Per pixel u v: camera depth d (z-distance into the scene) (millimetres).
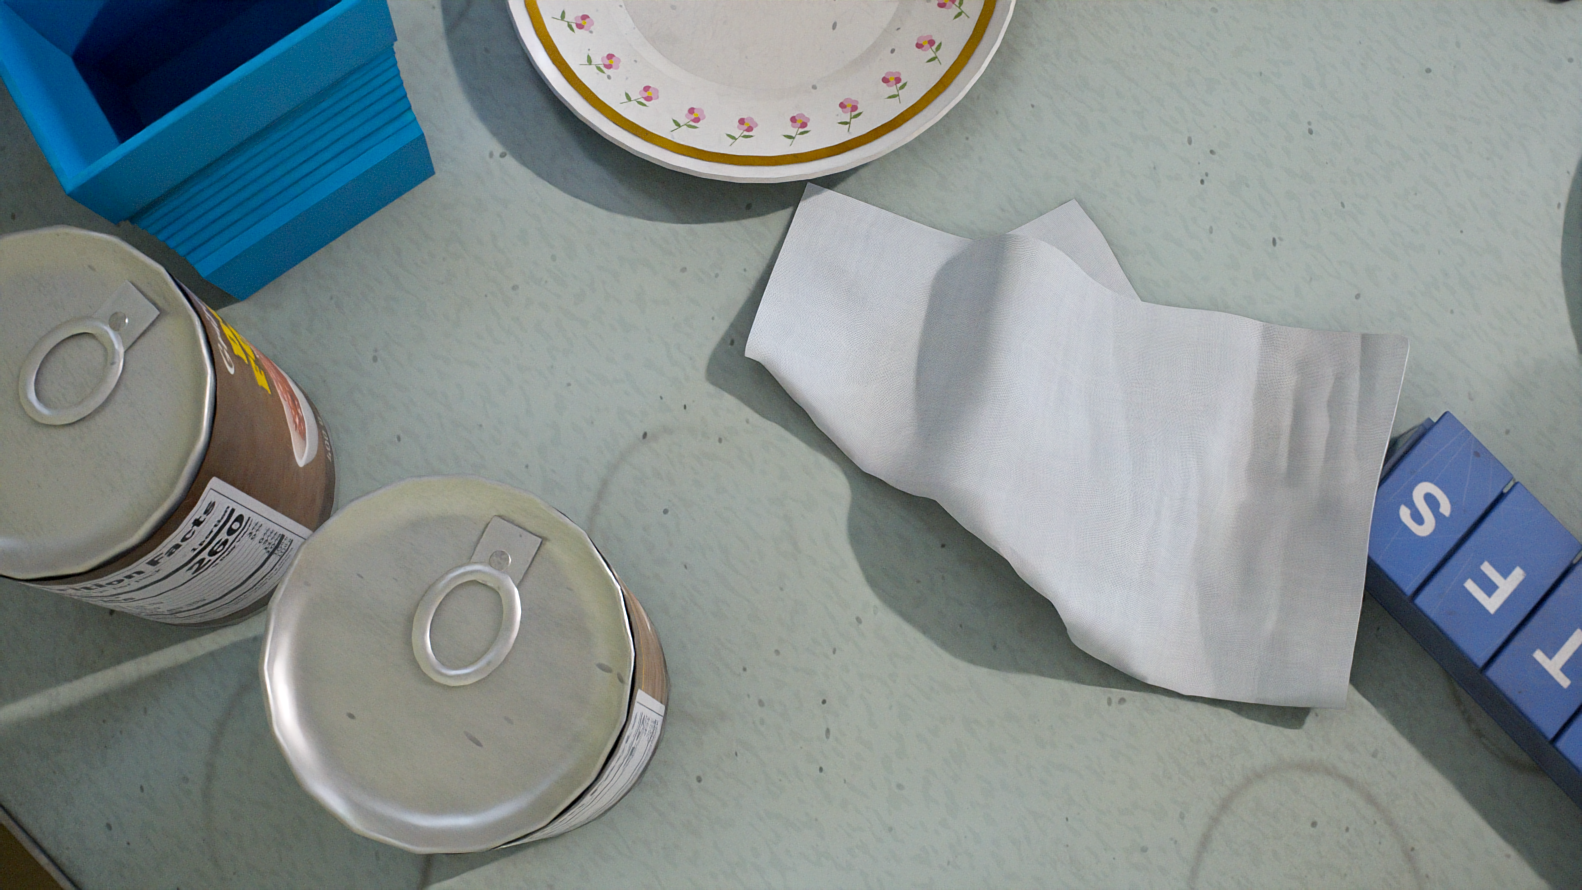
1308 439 448
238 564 399
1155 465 442
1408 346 442
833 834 435
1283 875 433
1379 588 450
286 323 464
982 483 428
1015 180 474
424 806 333
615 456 456
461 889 431
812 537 452
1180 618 444
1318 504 438
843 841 435
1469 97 481
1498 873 433
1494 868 434
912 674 444
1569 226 473
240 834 433
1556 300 468
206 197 415
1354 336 453
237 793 436
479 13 484
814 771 439
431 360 462
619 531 452
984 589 449
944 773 439
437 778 334
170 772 437
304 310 464
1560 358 464
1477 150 478
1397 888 432
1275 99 480
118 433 349
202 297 465
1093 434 445
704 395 460
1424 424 460
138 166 371
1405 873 433
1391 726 442
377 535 345
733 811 436
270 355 462
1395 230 472
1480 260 471
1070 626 427
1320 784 438
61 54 427
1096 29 484
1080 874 433
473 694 338
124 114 456
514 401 459
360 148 441
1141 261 469
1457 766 440
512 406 459
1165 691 444
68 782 436
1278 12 486
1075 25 485
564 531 344
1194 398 455
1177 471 443
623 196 472
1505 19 487
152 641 444
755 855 434
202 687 442
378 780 334
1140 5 486
